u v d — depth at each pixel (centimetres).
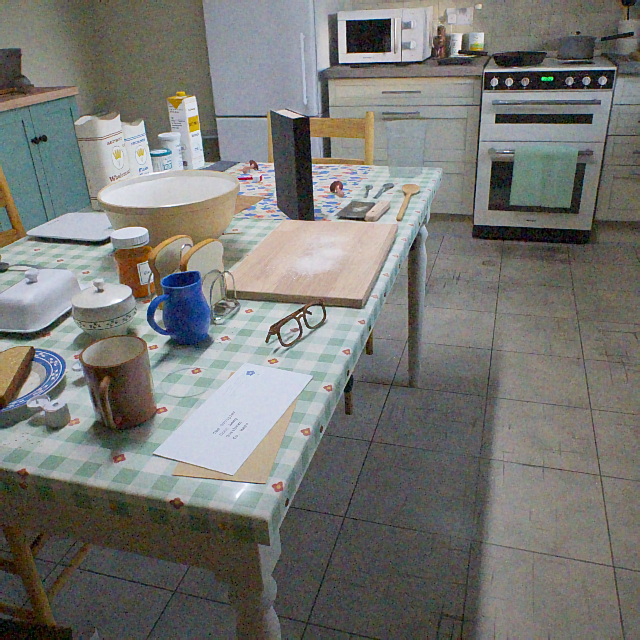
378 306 111.1
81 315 96.2
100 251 137.9
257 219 153.1
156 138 441.5
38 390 84.3
